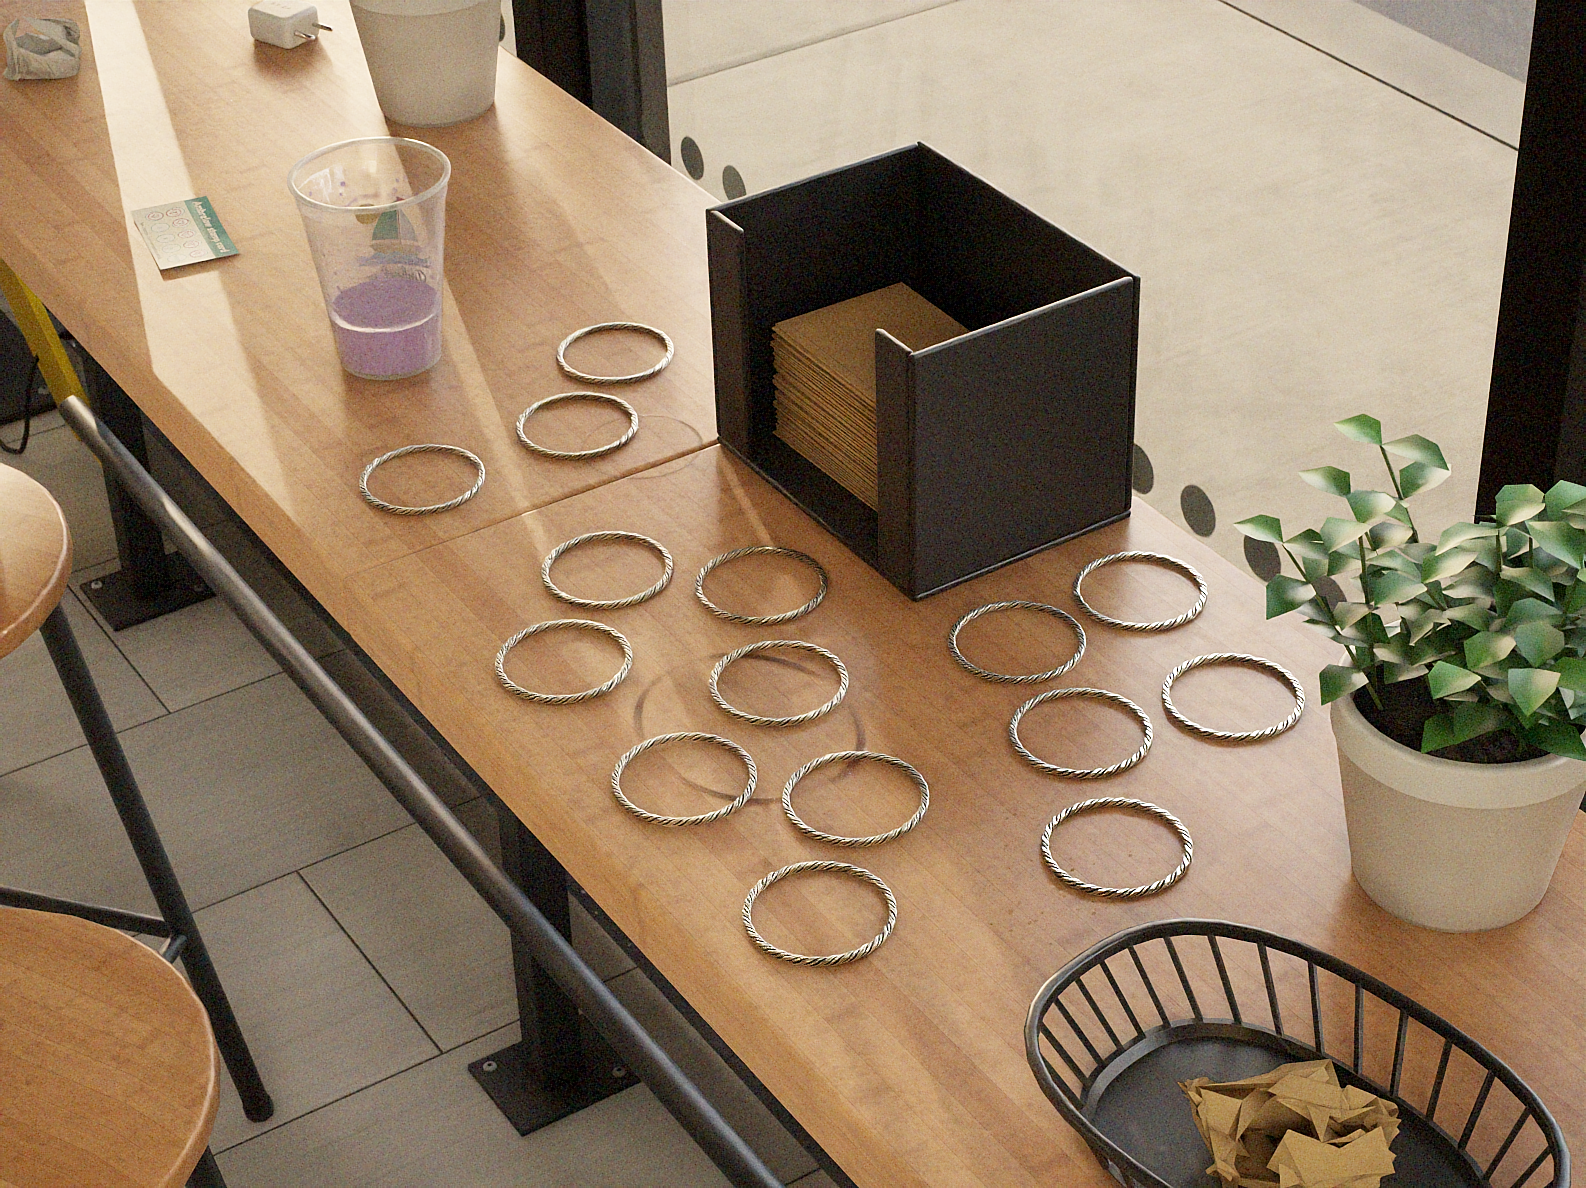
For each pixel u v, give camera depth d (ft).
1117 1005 4.281
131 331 6.008
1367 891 4.444
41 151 6.706
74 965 5.757
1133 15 14.526
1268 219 12.729
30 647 10.357
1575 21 4.498
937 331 5.417
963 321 5.581
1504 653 3.995
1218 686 4.910
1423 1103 4.102
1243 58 14.079
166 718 9.991
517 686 4.966
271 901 9.190
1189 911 4.446
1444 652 4.157
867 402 5.249
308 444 5.627
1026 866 4.543
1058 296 5.275
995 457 5.071
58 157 6.678
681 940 4.436
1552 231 4.689
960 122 13.600
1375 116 13.522
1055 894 4.487
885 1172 4.069
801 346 5.394
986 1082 4.159
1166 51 14.170
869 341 5.394
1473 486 10.946
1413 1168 3.990
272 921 9.112
